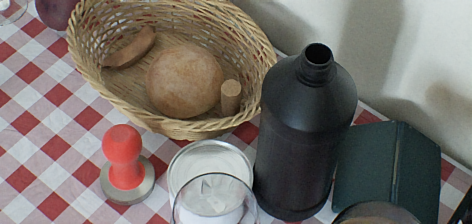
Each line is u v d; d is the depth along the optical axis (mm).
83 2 776
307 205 679
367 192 701
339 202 710
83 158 735
